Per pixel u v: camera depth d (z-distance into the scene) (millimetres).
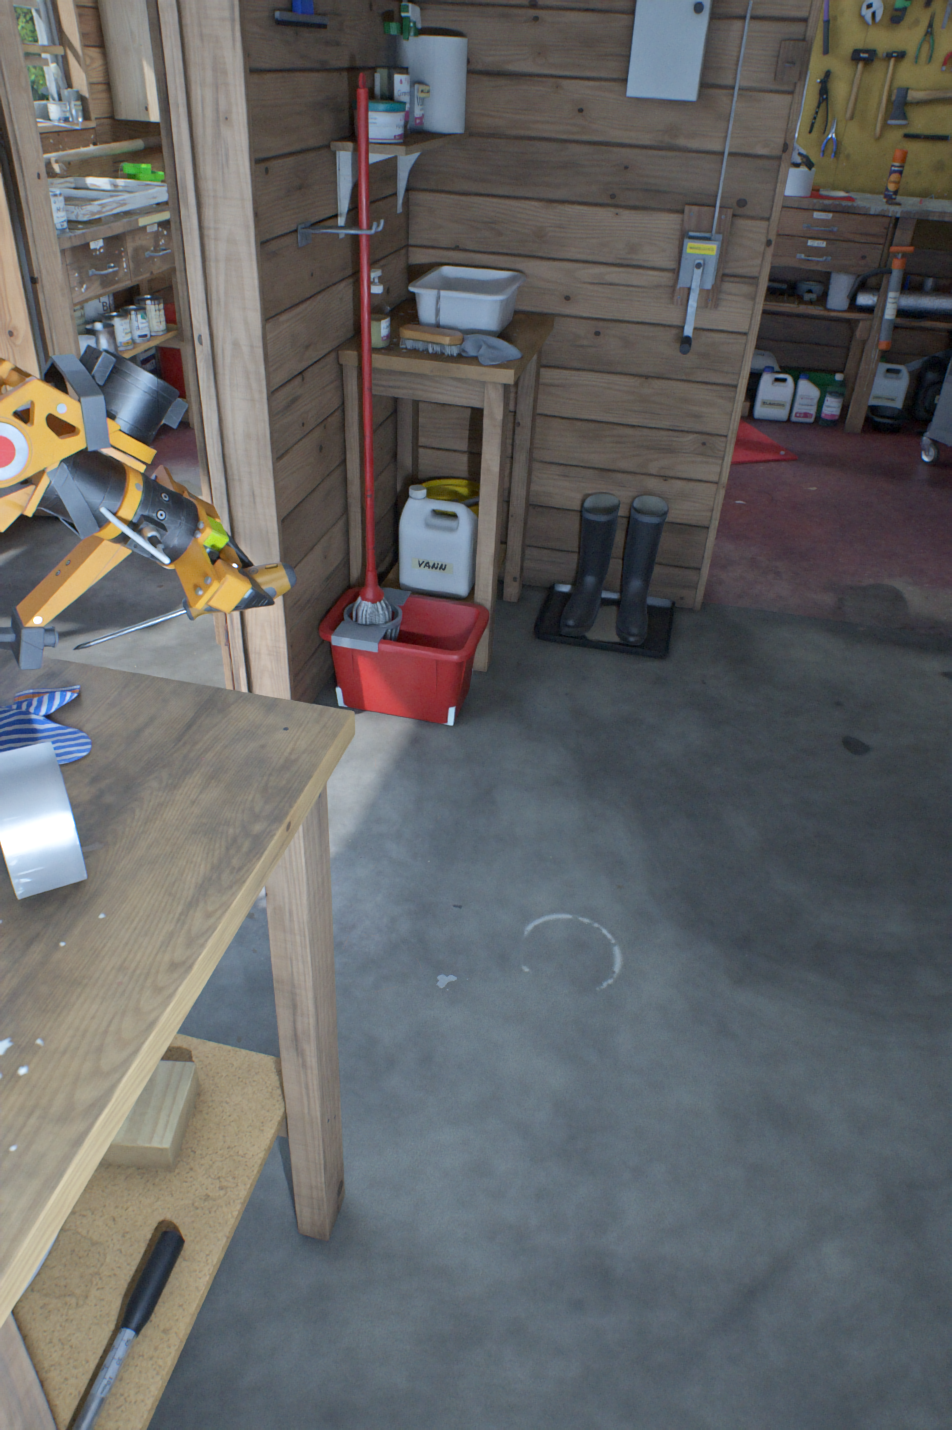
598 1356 1316
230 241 1829
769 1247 1448
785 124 2371
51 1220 580
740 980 1866
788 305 4501
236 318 1906
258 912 1951
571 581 3156
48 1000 695
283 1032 1177
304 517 2299
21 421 621
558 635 2931
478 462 3014
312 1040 1172
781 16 2263
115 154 4284
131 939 744
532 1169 1534
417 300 2431
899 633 3040
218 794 889
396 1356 1305
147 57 4072
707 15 2218
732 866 2127
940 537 3677
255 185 1783
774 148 2403
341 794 2265
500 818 2220
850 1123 1625
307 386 2191
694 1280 1404
